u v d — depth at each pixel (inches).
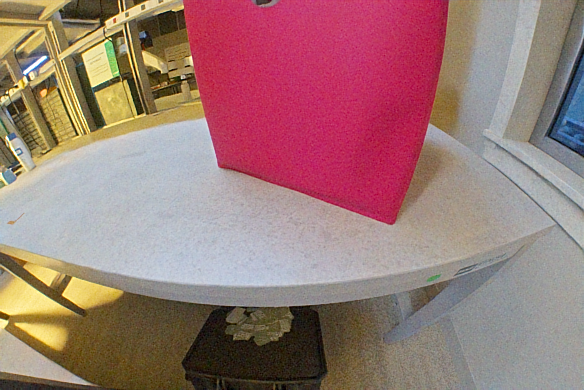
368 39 4.01
